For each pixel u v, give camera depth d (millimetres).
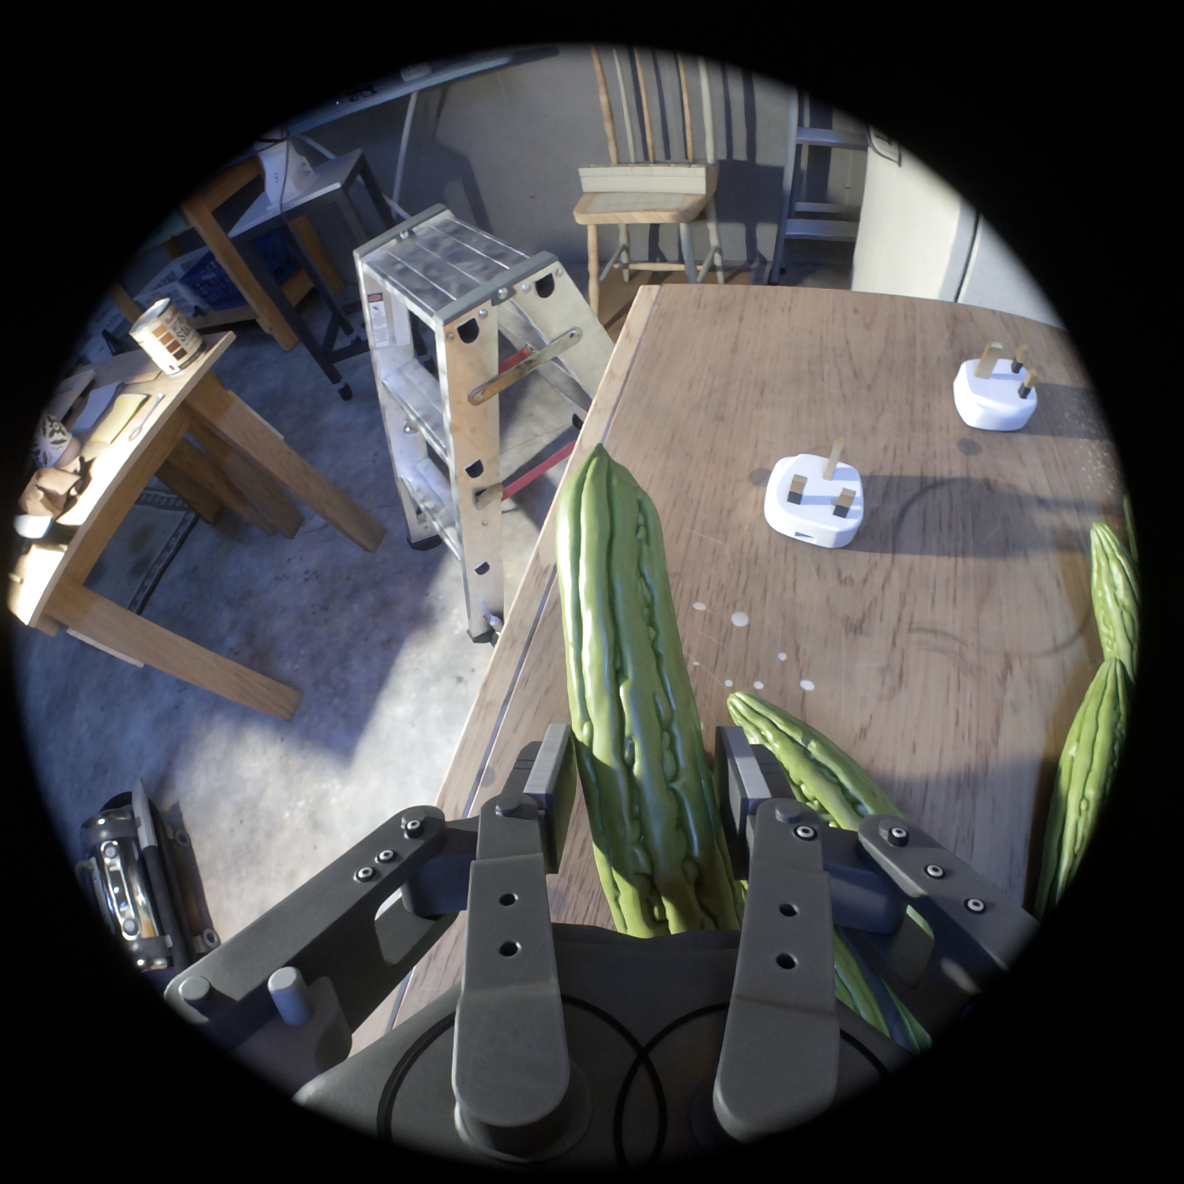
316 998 65
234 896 1117
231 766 1288
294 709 1320
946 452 249
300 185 1308
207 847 1191
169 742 1372
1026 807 170
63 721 1525
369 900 79
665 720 125
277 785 1233
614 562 135
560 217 1907
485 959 60
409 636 1356
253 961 63
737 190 1617
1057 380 255
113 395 964
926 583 220
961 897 67
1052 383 255
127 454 813
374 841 91
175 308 842
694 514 265
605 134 1566
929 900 69
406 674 1303
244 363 2358
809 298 328
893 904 81
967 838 171
